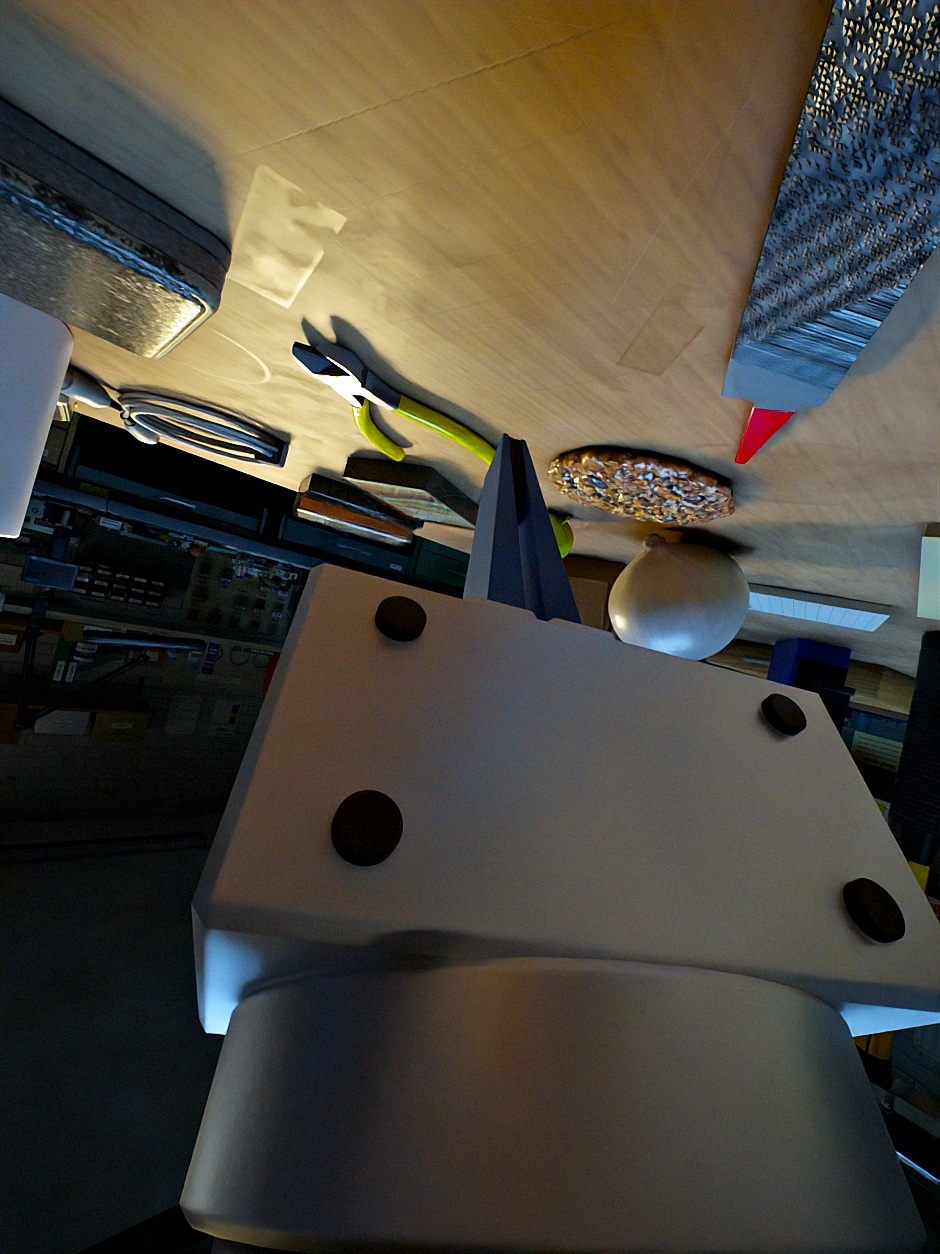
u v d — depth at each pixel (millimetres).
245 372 259
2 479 239
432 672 61
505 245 127
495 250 130
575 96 89
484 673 64
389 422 279
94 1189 1675
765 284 109
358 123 104
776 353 131
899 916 58
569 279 134
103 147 129
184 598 3931
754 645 985
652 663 75
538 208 114
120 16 95
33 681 3457
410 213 125
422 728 56
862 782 73
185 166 129
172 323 173
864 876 62
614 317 144
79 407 443
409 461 346
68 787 3656
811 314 114
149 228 142
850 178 82
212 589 4045
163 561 3836
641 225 111
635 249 118
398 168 113
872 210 86
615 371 171
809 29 72
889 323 121
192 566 3964
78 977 2432
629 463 231
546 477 304
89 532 3541
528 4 77
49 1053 2059
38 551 3385
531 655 68
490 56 86
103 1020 2253
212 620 4074
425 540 2368
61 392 329
